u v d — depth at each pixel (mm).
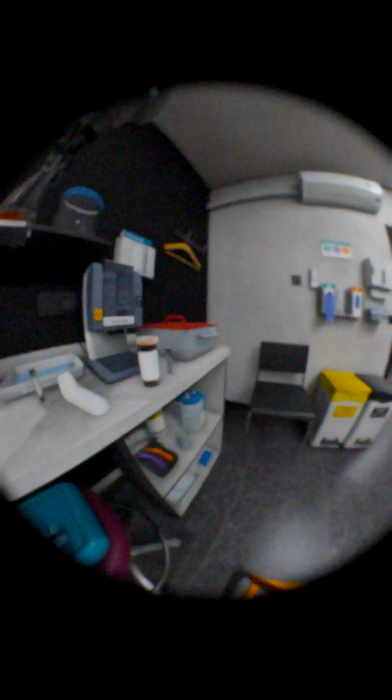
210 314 1334
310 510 271
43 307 224
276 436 941
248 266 1083
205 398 704
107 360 313
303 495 383
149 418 454
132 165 282
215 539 215
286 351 981
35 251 142
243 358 1261
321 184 447
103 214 319
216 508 400
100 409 143
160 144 300
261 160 544
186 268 952
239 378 1314
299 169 524
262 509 366
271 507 367
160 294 759
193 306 1110
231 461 743
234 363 1311
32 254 139
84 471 281
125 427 151
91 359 316
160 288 751
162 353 437
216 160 602
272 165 576
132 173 314
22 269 123
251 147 413
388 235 363
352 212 498
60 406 125
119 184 299
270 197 803
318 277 839
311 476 494
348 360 819
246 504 414
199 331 440
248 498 451
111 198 310
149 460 358
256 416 1240
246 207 942
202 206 981
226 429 1081
